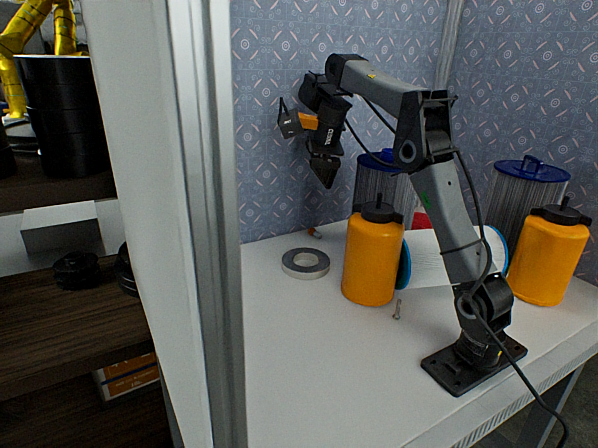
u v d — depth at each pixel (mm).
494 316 547
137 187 356
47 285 1195
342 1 829
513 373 597
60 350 948
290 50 813
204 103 189
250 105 816
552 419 934
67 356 931
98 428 1235
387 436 490
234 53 755
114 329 1024
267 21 763
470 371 582
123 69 276
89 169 783
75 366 919
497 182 826
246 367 587
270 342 639
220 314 249
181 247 207
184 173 191
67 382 1396
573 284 834
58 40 1984
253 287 782
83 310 1091
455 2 961
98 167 799
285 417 510
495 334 579
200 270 219
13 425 1235
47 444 1181
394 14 911
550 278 725
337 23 844
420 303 752
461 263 568
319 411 521
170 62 168
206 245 214
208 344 245
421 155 575
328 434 490
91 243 2054
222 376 273
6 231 2146
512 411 572
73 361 920
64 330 1014
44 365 903
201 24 174
